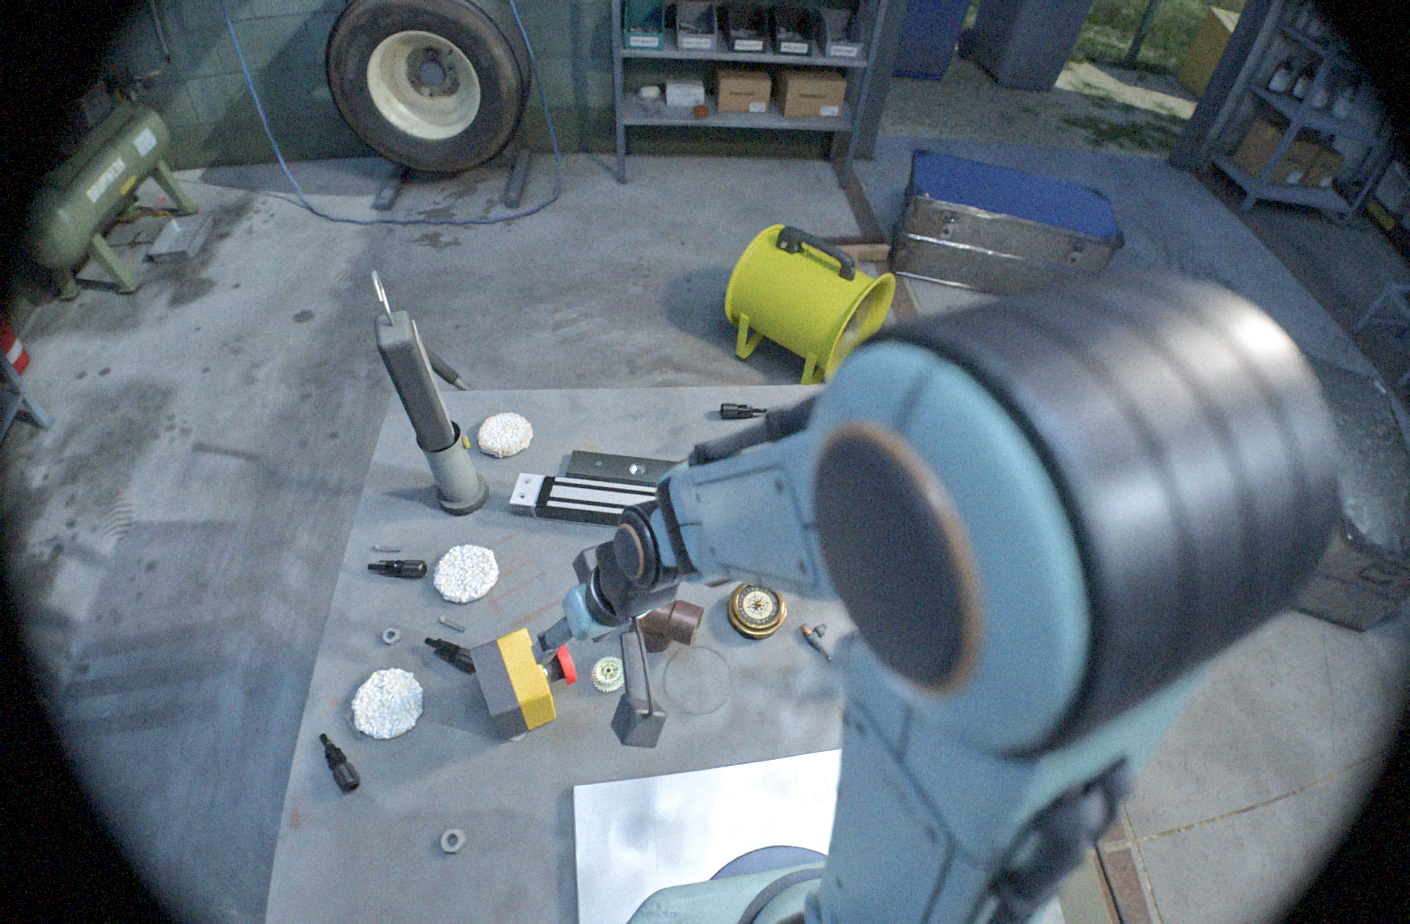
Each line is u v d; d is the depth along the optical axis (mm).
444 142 2460
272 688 1368
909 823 131
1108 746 97
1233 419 73
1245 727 1462
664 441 849
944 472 76
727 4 2526
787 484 159
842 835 177
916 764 123
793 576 172
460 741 594
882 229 2766
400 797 556
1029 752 83
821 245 1837
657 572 329
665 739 613
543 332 2188
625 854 533
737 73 2683
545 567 720
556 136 2938
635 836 543
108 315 2106
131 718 1270
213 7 2253
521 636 589
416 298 2257
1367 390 1827
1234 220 3203
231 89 2539
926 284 2531
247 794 1218
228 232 2460
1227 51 3035
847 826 171
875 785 144
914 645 86
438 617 665
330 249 2416
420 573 687
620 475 796
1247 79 3097
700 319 2292
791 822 560
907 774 128
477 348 2116
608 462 808
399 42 2220
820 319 1844
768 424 168
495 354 2104
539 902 514
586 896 509
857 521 91
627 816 554
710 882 379
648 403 891
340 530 1646
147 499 1643
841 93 2700
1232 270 2855
